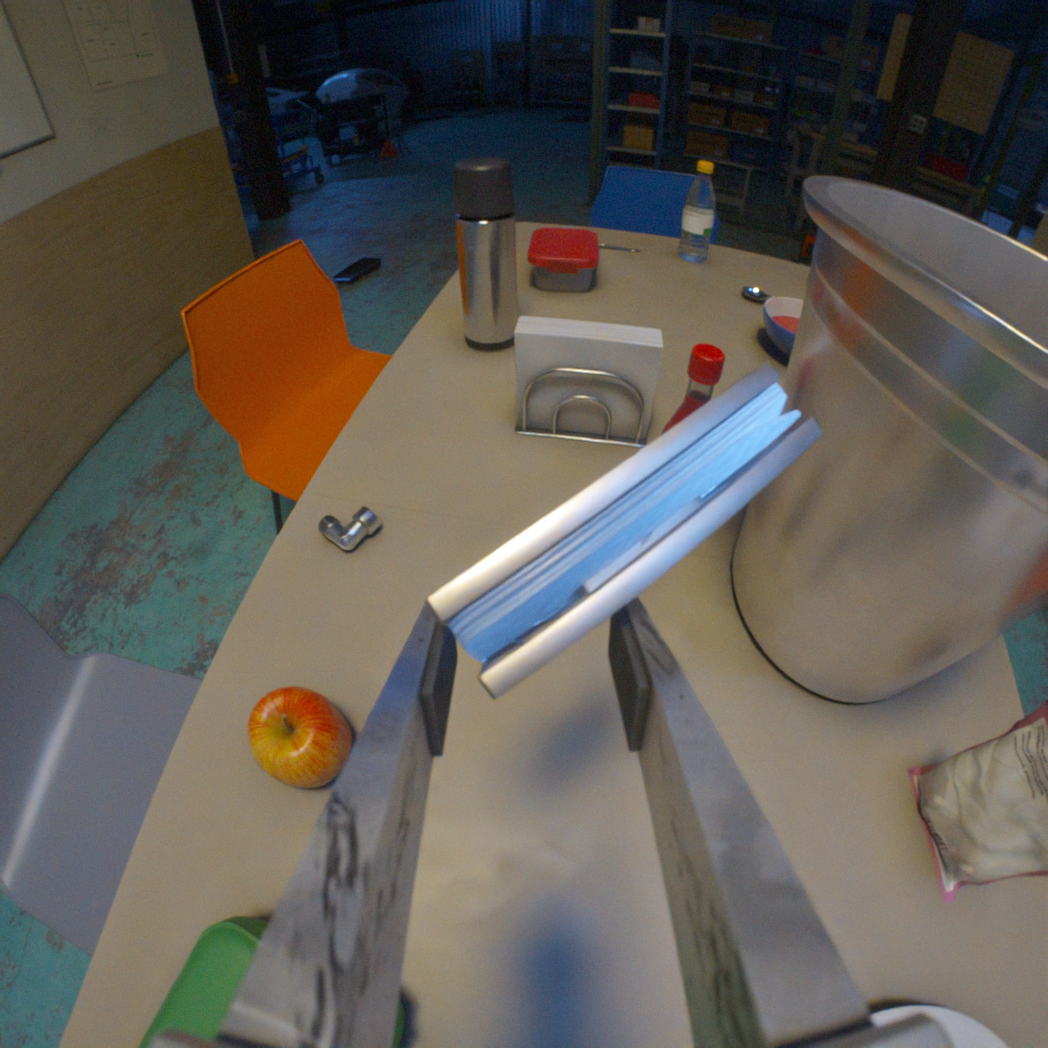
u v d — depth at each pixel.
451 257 2.736
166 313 2.046
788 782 0.321
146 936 0.238
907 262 0.144
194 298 2.204
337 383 1.131
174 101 1.568
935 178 2.369
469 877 0.294
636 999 0.229
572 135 6.221
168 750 0.596
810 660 0.335
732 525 0.485
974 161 5.713
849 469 0.236
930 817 0.268
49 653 0.595
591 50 8.758
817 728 0.346
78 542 1.439
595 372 0.497
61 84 1.043
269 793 0.328
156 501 1.553
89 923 0.401
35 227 1.203
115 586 1.318
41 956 0.607
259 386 0.985
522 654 0.086
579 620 0.088
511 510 0.505
